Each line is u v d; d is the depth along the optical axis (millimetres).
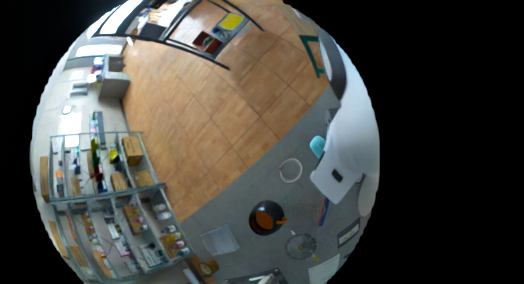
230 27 1156
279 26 1005
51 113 1998
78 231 1461
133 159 2565
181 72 2039
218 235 627
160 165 2498
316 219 370
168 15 879
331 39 53
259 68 1295
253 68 1338
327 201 340
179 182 2199
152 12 2987
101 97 3163
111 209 1829
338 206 317
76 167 1701
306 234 378
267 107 1306
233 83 1513
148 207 2501
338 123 125
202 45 1420
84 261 1016
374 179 187
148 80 2700
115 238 1663
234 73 1489
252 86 1377
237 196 573
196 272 2114
